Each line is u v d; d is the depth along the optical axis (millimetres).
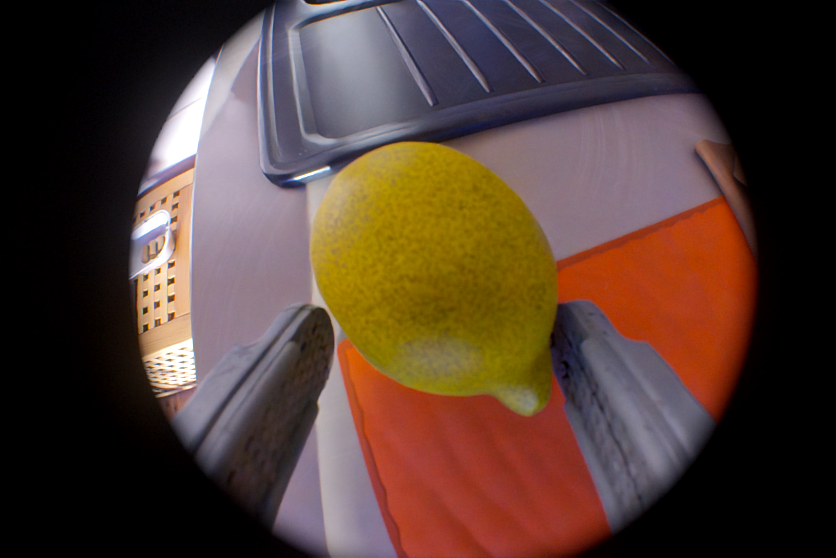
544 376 76
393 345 66
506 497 101
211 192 154
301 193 153
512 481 103
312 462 105
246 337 124
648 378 53
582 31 214
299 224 146
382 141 156
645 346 63
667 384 52
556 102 170
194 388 920
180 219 613
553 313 78
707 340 122
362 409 113
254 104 183
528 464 105
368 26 216
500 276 63
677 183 158
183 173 668
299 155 155
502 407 113
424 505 100
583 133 170
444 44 203
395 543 94
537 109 169
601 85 180
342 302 71
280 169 149
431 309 61
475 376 69
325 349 91
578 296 131
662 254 138
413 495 101
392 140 156
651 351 61
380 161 75
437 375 68
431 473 104
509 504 100
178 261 571
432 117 165
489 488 102
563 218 147
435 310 61
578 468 104
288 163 153
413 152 75
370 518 98
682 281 133
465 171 71
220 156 165
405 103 176
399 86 183
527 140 167
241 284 133
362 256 66
